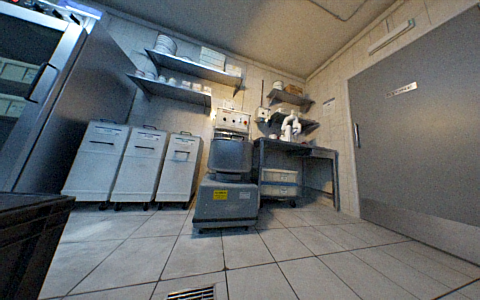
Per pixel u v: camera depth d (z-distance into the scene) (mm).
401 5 1282
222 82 1961
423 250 866
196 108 1805
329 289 509
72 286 424
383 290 530
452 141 896
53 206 241
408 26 1181
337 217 1325
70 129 933
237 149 936
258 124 2089
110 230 733
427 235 936
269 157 2045
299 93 2148
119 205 980
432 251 866
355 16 1502
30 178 765
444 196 894
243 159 954
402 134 1143
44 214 236
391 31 1287
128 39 1678
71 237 644
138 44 1707
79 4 1476
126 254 576
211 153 984
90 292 413
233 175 987
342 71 1830
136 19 1717
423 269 680
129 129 1063
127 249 605
